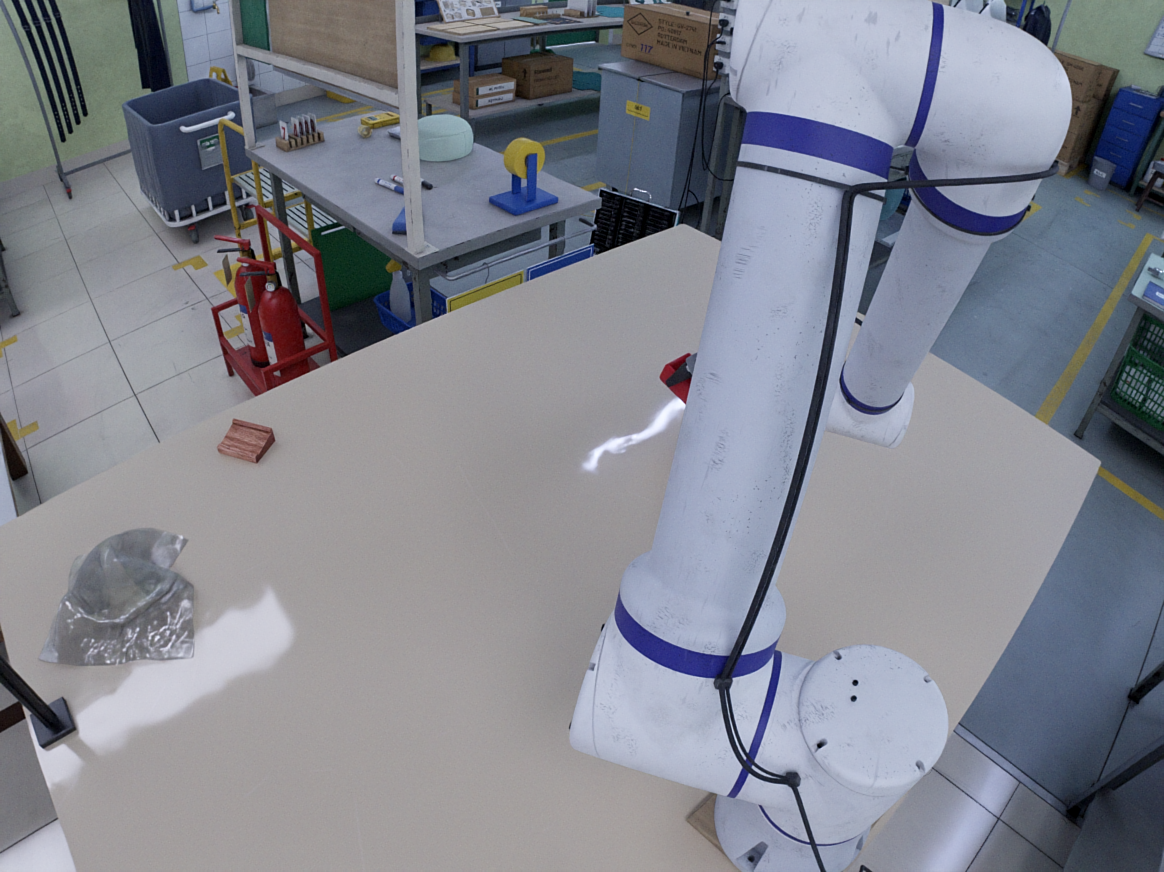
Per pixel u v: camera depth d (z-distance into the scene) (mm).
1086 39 5705
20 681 741
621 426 1363
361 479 1225
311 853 750
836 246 493
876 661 660
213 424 1308
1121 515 2284
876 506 1239
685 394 1271
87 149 4396
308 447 1276
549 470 1266
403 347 1518
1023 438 1411
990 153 451
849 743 594
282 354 2255
